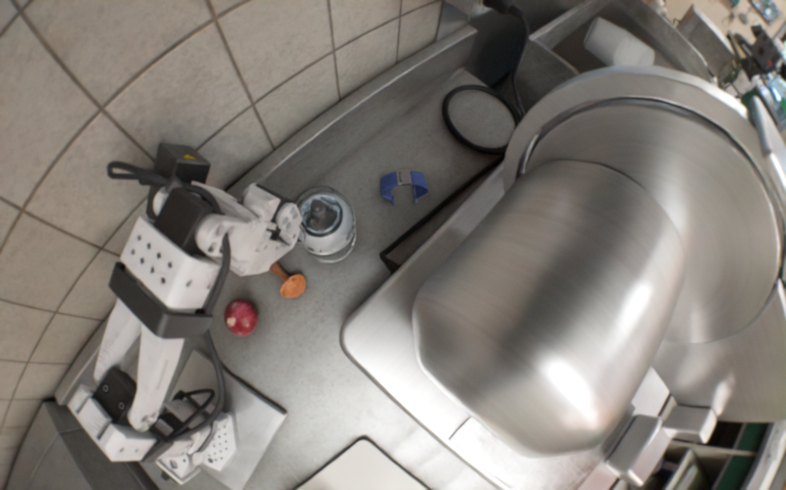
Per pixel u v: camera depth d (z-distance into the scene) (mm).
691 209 120
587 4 486
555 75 423
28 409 198
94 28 105
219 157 295
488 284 144
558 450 118
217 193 194
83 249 210
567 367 108
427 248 349
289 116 334
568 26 508
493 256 155
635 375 109
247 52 224
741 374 112
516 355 118
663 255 121
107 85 143
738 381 117
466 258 170
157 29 145
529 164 227
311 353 378
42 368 212
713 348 144
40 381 214
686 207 123
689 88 82
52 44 86
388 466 322
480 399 131
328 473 317
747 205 79
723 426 603
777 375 65
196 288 148
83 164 165
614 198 138
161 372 142
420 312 179
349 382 367
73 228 187
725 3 1198
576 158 183
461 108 498
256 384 363
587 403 102
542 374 111
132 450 126
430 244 351
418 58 404
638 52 591
